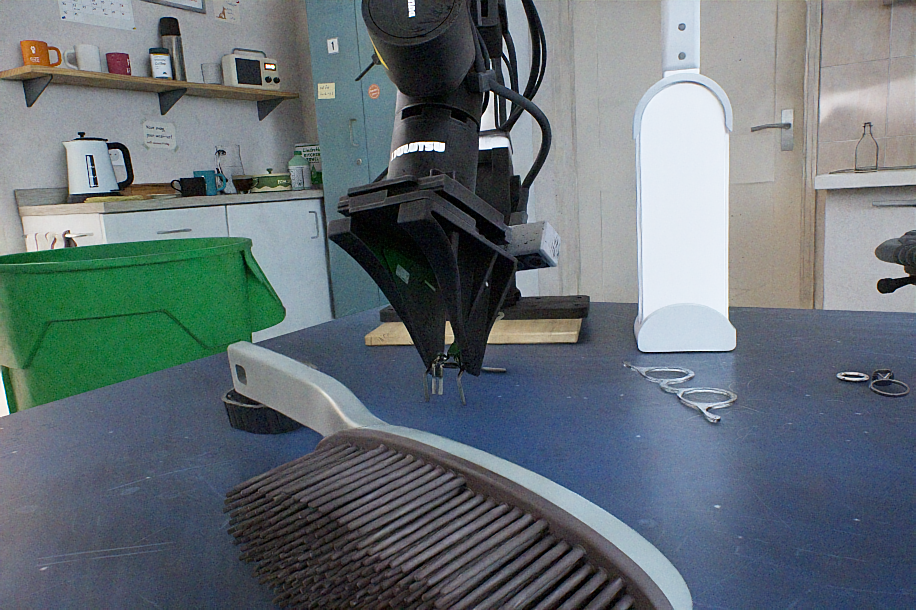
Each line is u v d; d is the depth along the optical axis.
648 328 0.556
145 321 1.619
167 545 0.299
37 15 2.616
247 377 0.407
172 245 2.130
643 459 0.356
